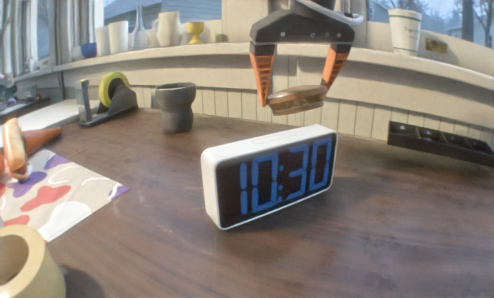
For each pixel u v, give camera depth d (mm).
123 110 754
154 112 750
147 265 231
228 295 202
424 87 465
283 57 615
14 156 344
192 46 644
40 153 490
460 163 397
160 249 254
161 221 297
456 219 255
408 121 523
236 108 726
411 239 242
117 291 196
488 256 180
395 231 259
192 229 285
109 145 522
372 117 564
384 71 500
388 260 221
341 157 444
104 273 214
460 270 180
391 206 304
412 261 212
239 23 612
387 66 492
